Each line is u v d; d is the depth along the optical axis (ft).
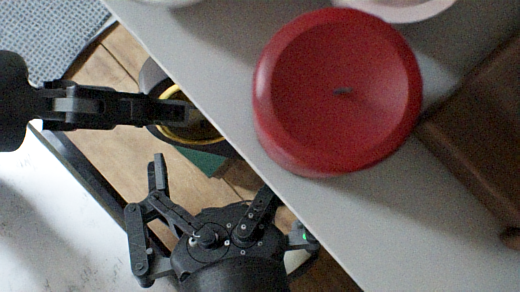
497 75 0.678
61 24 2.565
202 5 0.767
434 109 0.683
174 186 2.545
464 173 0.696
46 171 2.682
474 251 0.737
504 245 0.738
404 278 0.734
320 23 0.552
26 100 1.202
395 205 0.743
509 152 0.670
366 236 0.739
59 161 2.690
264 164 0.748
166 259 1.224
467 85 0.679
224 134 0.754
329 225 0.740
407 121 0.545
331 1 0.746
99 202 2.690
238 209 1.269
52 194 2.673
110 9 0.770
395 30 0.556
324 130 0.557
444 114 0.674
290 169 0.673
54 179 2.679
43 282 2.637
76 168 3.864
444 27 0.764
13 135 1.216
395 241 0.738
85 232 2.656
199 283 1.095
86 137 2.565
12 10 2.575
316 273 2.508
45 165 2.685
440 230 0.740
